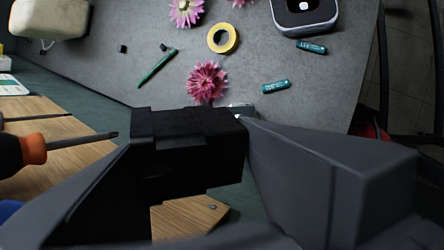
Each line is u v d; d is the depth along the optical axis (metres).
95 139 0.192
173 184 0.086
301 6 0.300
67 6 0.455
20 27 0.384
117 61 0.518
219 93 0.402
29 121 0.237
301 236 0.060
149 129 0.080
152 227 0.151
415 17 0.842
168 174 0.083
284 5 0.311
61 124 0.268
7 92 0.334
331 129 0.340
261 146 0.081
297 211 0.061
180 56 0.439
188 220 0.173
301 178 0.056
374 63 0.977
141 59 0.483
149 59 0.473
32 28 0.395
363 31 0.300
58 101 0.396
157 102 0.474
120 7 0.503
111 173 0.058
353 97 0.320
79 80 0.603
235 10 0.382
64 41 0.639
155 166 0.079
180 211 0.182
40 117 0.192
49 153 0.190
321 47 0.320
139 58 0.485
